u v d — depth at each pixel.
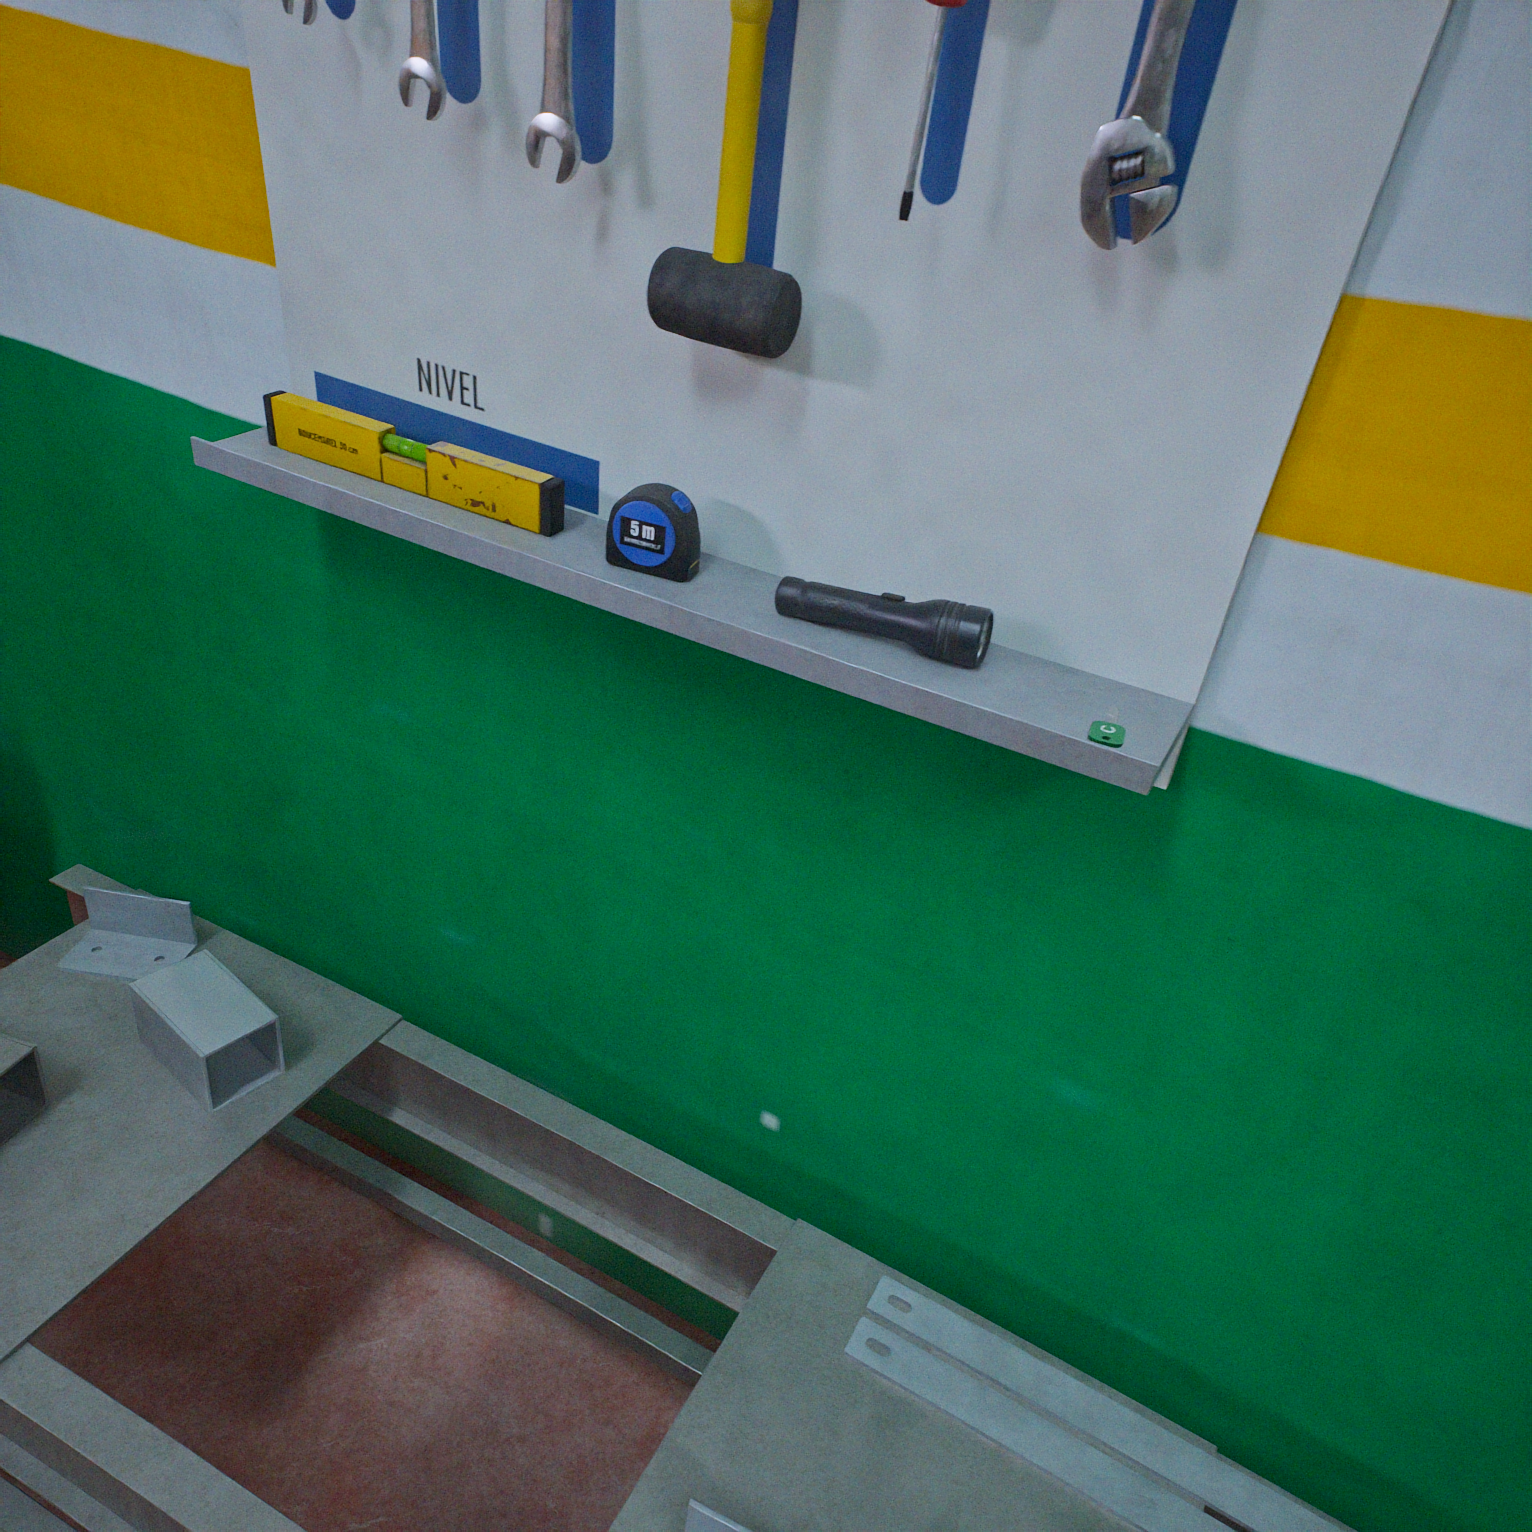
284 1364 1.566
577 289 1.047
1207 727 0.971
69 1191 1.258
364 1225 1.723
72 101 1.235
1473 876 0.930
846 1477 1.096
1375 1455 1.206
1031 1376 1.180
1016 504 0.949
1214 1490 1.118
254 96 1.117
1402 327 0.806
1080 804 1.050
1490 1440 1.140
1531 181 0.752
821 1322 1.206
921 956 1.202
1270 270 0.811
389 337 1.161
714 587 1.043
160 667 1.566
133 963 1.503
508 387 1.122
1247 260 0.815
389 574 1.314
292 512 1.341
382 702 1.407
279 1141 1.663
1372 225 0.792
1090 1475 1.115
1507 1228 1.042
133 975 1.487
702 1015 1.385
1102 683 0.966
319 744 1.491
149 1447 1.080
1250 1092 1.097
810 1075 1.345
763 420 1.018
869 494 1.002
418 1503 1.452
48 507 1.526
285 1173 1.781
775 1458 1.102
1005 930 1.142
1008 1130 1.246
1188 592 0.918
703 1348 1.462
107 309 1.335
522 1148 1.437
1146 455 0.891
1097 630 0.962
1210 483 0.880
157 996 1.360
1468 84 0.747
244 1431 1.501
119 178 1.249
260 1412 1.519
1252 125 0.785
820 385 0.982
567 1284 1.511
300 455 1.182
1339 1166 1.088
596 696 1.253
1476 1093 1.003
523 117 1.006
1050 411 0.909
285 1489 1.455
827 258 0.938
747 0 0.846
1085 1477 1.113
